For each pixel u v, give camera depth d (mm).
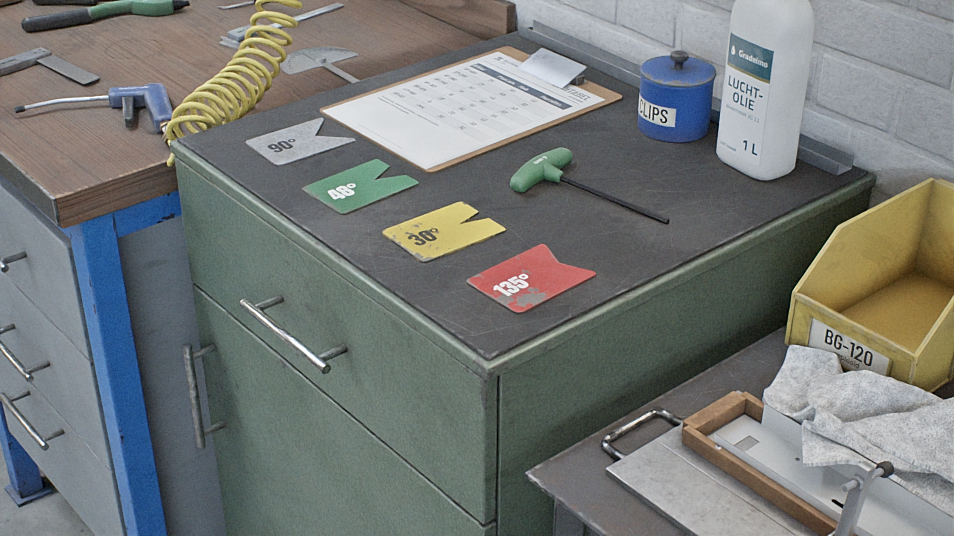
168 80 1860
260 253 1497
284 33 1779
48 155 1660
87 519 2091
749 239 1395
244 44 1770
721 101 1645
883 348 1268
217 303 1655
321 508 1613
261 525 1798
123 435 1792
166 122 1696
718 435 1195
